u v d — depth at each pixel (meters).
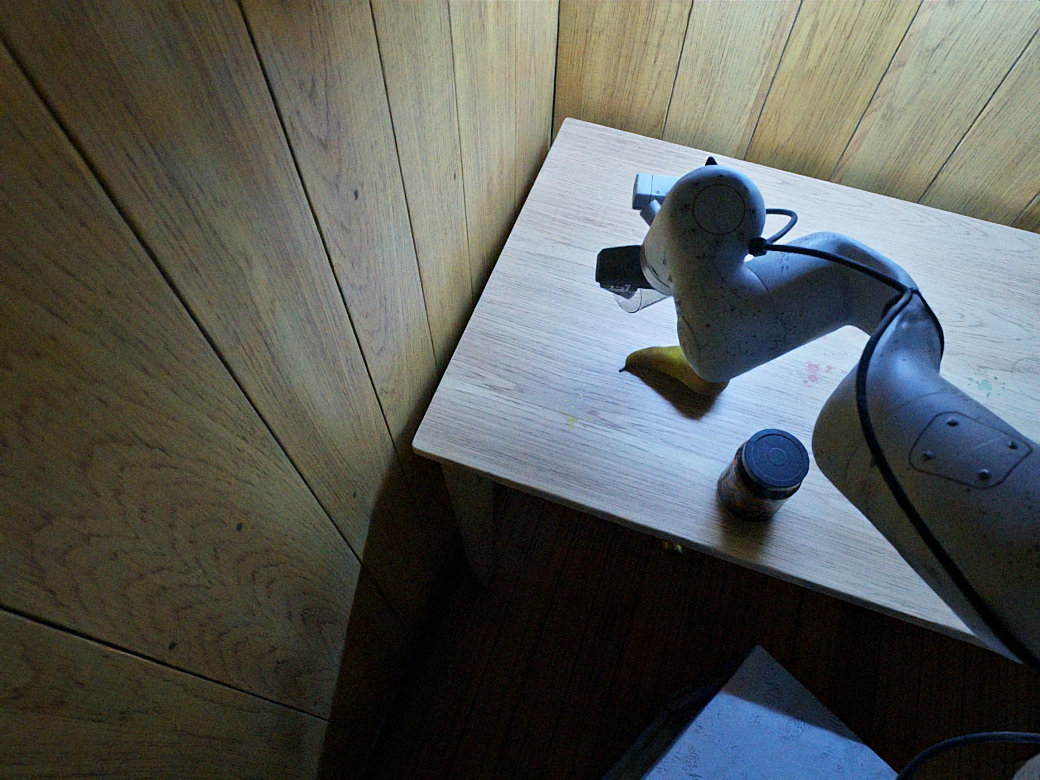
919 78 0.935
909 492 0.347
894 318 0.404
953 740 0.414
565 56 1.088
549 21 0.999
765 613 1.494
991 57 0.884
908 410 0.366
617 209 1.048
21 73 0.286
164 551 0.486
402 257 0.738
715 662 1.447
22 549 0.363
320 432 0.674
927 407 0.362
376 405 0.799
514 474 0.846
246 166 0.443
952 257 1.008
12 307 0.315
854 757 0.815
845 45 0.932
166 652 0.528
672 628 1.479
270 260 0.502
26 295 0.320
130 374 0.400
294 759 0.907
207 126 0.399
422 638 1.434
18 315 0.319
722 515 0.823
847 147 1.055
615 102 1.127
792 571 0.792
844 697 1.416
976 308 0.966
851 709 1.406
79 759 0.465
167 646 0.527
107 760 0.497
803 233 1.028
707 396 0.898
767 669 0.860
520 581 1.524
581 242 1.018
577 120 1.139
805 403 0.894
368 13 0.527
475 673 1.434
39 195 0.311
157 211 0.382
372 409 0.791
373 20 0.539
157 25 0.344
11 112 0.287
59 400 0.357
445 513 1.337
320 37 0.477
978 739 0.408
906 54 0.916
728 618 1.489
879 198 1.061
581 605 1.501
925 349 0.412
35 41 0.287
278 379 0.565
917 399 0.368
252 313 0.500
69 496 0.384
